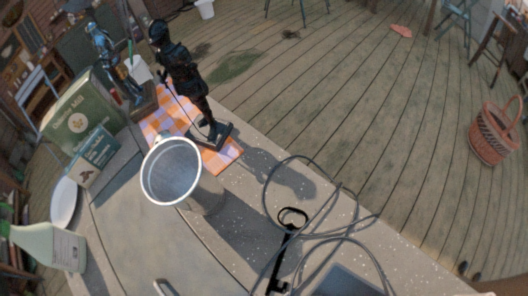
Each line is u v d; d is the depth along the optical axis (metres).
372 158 0.925
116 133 0.431
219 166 0.333
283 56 1.501
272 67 1.440
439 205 0.697
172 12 2.937
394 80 1.197
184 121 0.406
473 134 0.756
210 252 0.260
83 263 0.238
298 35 1.666
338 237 0.235
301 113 1.157
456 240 0.563
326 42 1.546
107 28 2.009
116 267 0.248
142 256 0.260
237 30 1.906
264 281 0.225
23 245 0.113
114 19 2.013
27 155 1.510
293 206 0.279
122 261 0.255
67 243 0.220
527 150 0.531
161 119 0.424
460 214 0.625
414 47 1.402
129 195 0.330
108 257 0.263
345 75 1.284
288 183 0.300
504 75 1.030
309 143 1.039
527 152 0.524
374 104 1.109
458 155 0.798
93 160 0.347
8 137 1.110
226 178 0.321
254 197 0.296
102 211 0.317
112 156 0.391
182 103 0.440
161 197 0.212
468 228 0.565
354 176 0.895
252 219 0.278
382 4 2.031
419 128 0.961
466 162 0.758
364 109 1.100
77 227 0.298
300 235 0.245
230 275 0.236
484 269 0.372
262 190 0.296
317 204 0.274
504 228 0.419
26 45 1.143
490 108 0.654
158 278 0.222
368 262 0.212
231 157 0.339
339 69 1.327
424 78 1.169
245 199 0.297
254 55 1.567
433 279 0.162
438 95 1.061
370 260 0.213
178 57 0.225
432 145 0.881
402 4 2.059
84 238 0.277
